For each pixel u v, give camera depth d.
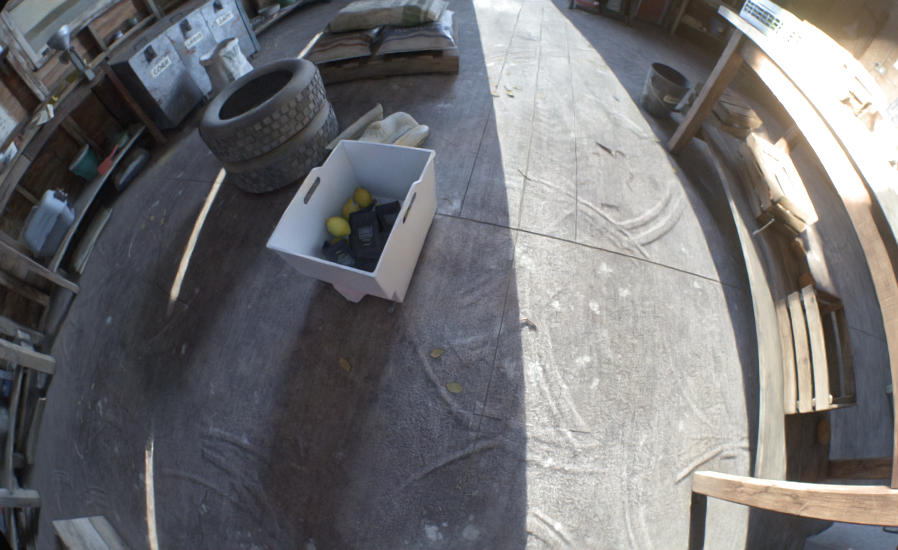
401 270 0.795
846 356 0.384
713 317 0.840
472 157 1.148
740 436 0.643
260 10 1.916
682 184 1.113
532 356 0.816
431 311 0.879
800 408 0.416
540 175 1.106
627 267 0.932
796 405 0.440
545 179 1.097
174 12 1.087
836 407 0.314
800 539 0.357
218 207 1.087
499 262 0.945
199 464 0.636
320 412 0.747
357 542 0.583
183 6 1.132
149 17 1.002
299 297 0.900
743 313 0.838
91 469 0.506
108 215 1.108
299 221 0.743
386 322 0.865
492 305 0.884
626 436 0.700
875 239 0.204
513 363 0.809
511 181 1.091
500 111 1.289
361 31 1.332
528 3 2.214
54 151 0.723
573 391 0.768
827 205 1.150
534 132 1.222
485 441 0.718
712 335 0.812
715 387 0.733
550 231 0.994
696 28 1.908
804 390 0.422
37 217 0.581
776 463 0.415
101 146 1.135
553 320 0.861
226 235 1.017
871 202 0.209
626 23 2.171
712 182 1.133
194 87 1.412
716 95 0.828
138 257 0.990
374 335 0.848
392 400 0.768
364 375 0.797
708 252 0.957
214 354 0.807
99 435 0.594
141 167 1.305
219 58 1.264
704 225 1.015
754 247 0.716
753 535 0.454
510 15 1.985
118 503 0.478
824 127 0.320
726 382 0.735
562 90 1.397
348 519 0.614
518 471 0.679
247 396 0.754
